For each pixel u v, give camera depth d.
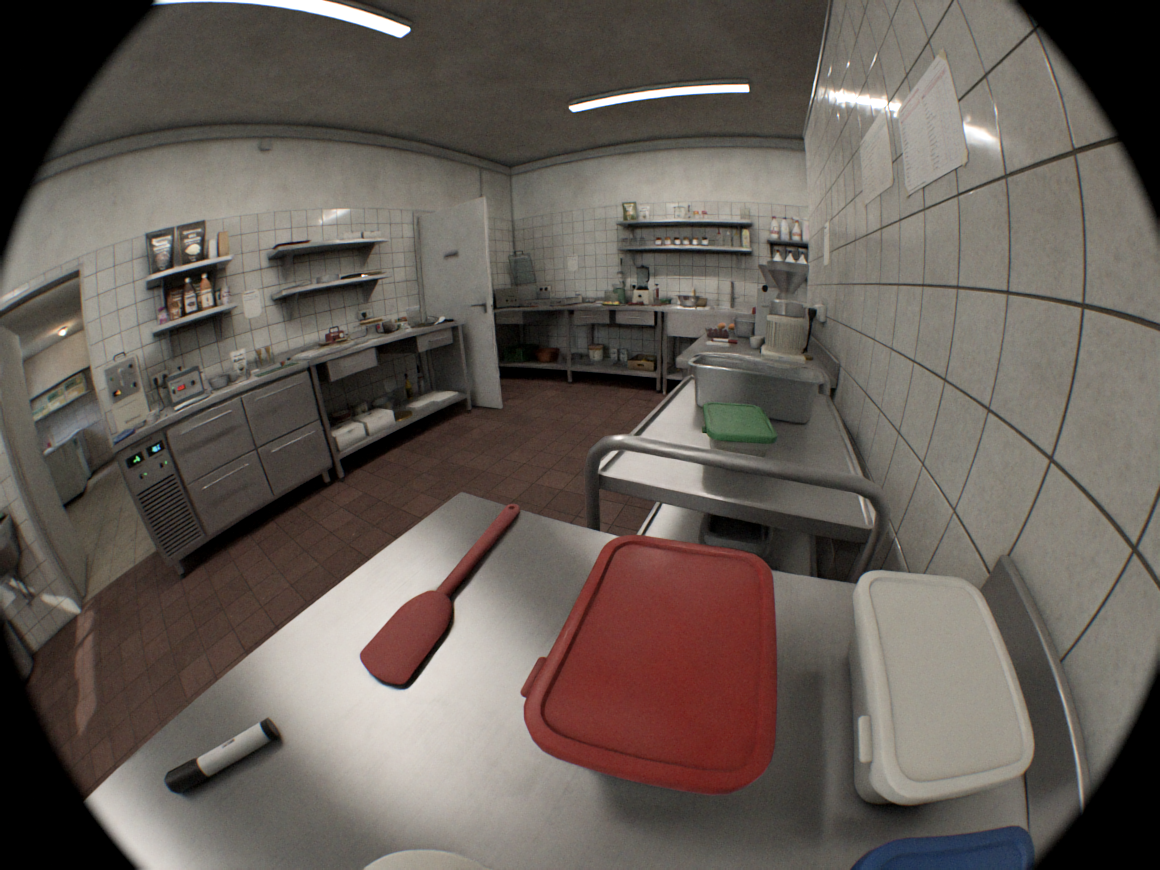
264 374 1.696
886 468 0.632
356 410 2.780
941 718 0.105
